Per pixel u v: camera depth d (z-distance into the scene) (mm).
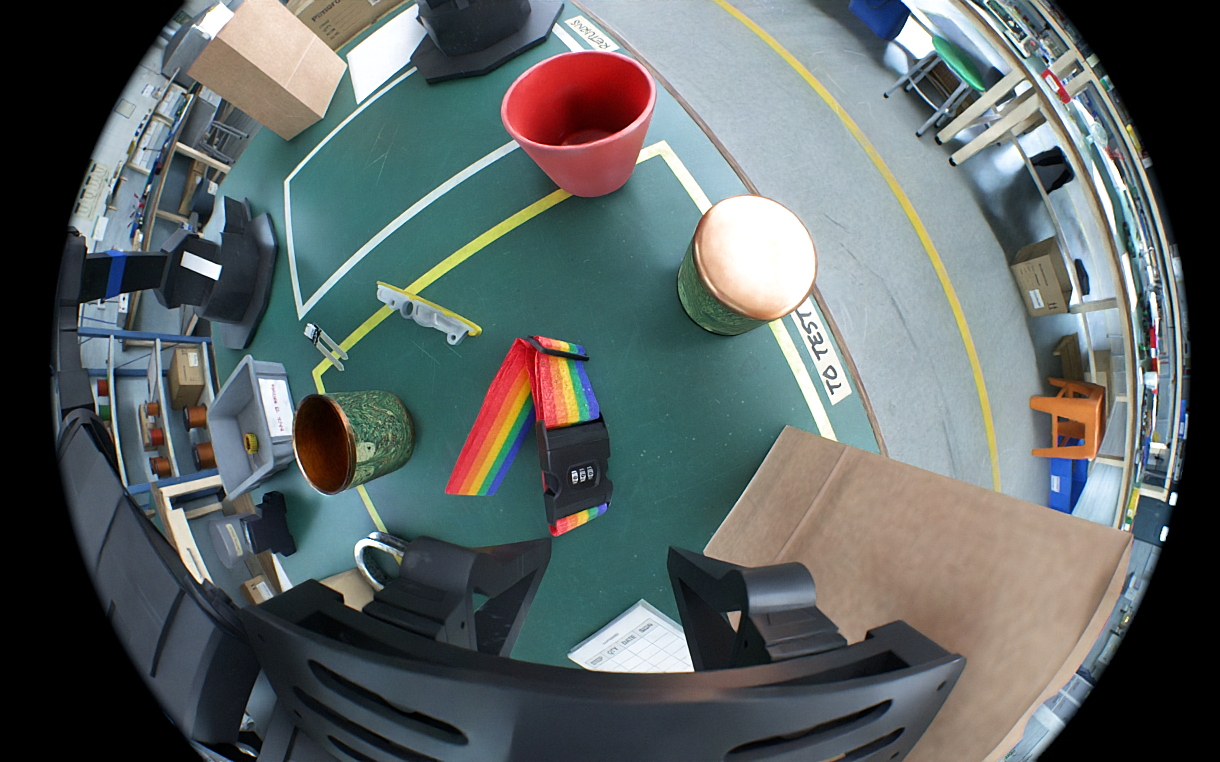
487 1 221
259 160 327
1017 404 932
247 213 312
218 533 802
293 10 423
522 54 296
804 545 162
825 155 1004
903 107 976
